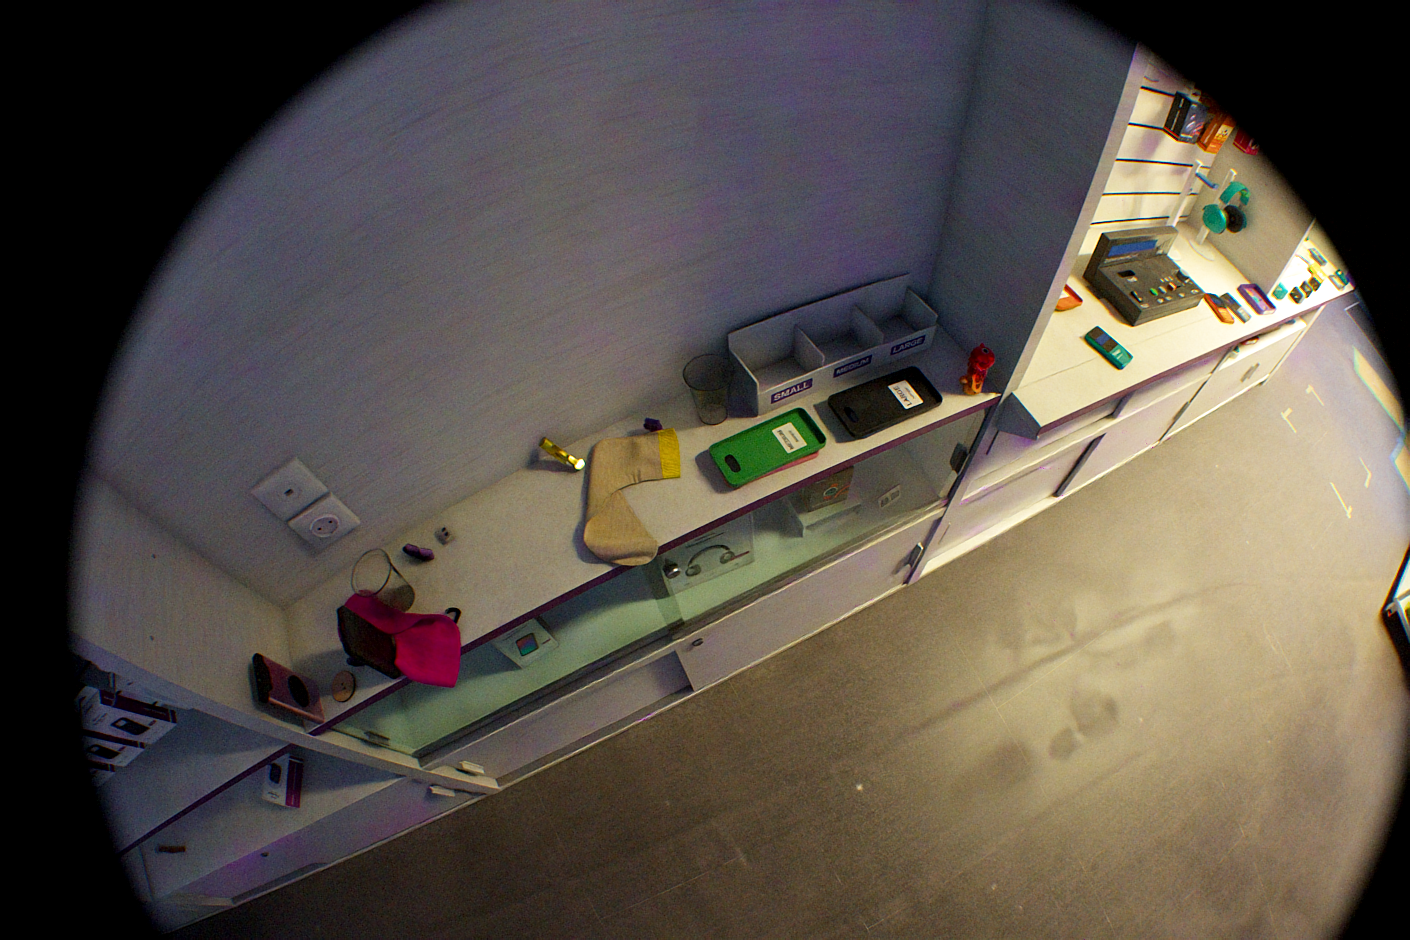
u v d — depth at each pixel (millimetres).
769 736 1641
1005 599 1762
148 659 426
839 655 1716
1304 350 2288
